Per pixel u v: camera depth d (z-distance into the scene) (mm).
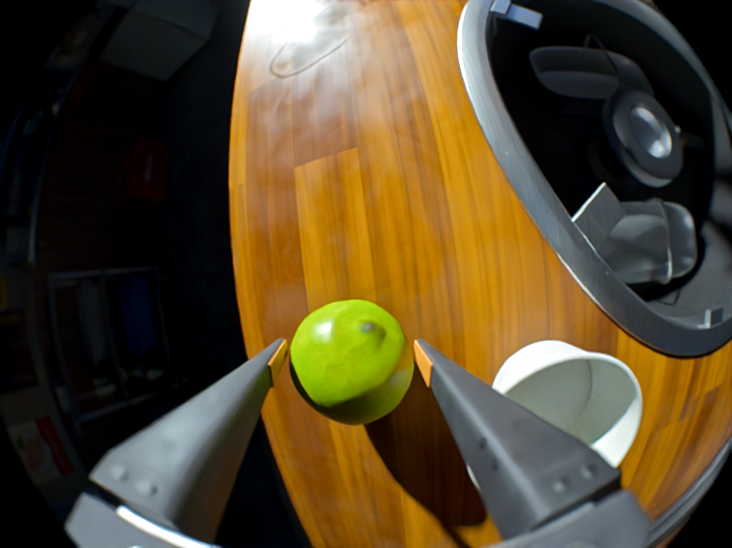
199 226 1287
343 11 171
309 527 232
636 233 230
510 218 147
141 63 1096
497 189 148
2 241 986
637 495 102
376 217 176
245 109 214
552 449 51
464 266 159
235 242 223
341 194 184
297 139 194
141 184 1239
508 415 70
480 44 134
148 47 978
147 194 1288
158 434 50
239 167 218
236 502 1500
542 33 191
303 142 192
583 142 247
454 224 159
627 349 121
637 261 233
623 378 85
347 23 171
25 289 609
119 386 1001
